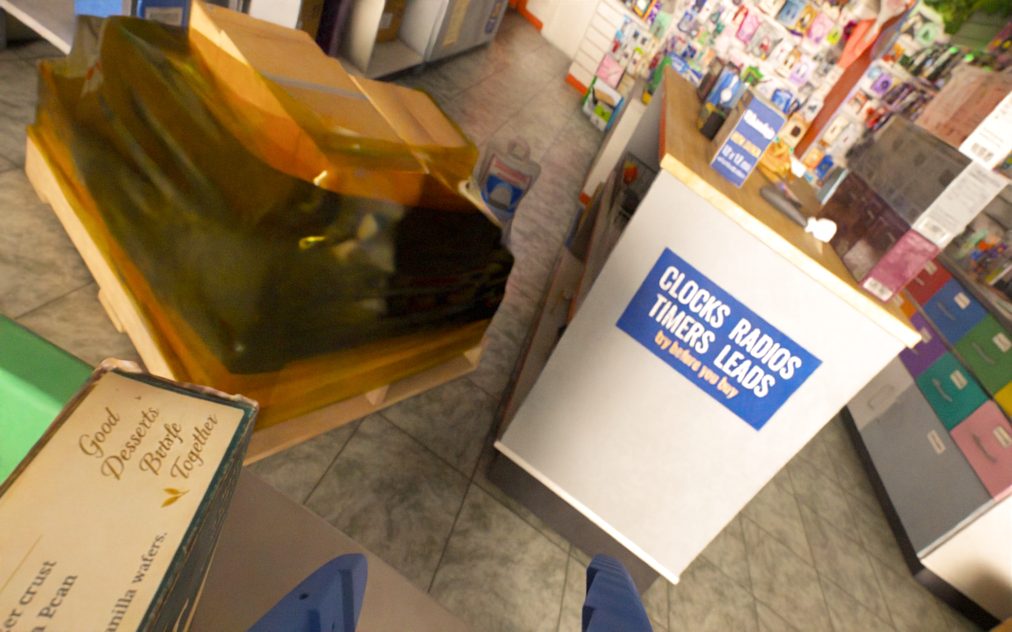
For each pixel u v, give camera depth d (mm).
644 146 2390
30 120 1662
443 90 3650
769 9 5972
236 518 222
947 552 2493
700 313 1261
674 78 2075
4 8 1745
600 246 1686
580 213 2988
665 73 2099
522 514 1612
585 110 5346
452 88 3771
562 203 3454
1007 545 2420
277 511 231
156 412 137
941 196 1121
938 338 3017
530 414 1478
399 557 1331
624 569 105
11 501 112
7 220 1417
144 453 129
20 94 1709
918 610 2430
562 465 1515
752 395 1306
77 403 130
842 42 6101
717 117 1513
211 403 144
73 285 1384
